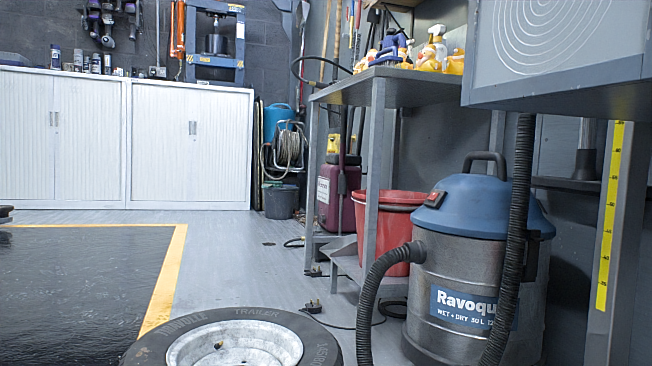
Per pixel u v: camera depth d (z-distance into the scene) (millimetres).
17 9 3472
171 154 3466
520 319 919
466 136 1514
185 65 3877
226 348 1003
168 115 3431
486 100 561
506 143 1314
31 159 3186
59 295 1508
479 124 1445
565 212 1097
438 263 962
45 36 3543
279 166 3819
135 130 3371
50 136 3203
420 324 1011
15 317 1315
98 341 1181
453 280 935
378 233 1296
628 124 744
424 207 1050
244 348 990
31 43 3523
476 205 937
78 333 1224
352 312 1475
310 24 3833
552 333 1129
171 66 3844
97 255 2039
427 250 989
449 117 1622
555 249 1125
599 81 403
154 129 3410
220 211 3547
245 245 2383
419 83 1247
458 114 1565
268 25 4061
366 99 1688
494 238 892
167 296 1542
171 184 3488
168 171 3471
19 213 3026
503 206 927
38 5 3510
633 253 764
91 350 1130
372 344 1239
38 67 3167
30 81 3138
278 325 1023
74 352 1117
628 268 764
